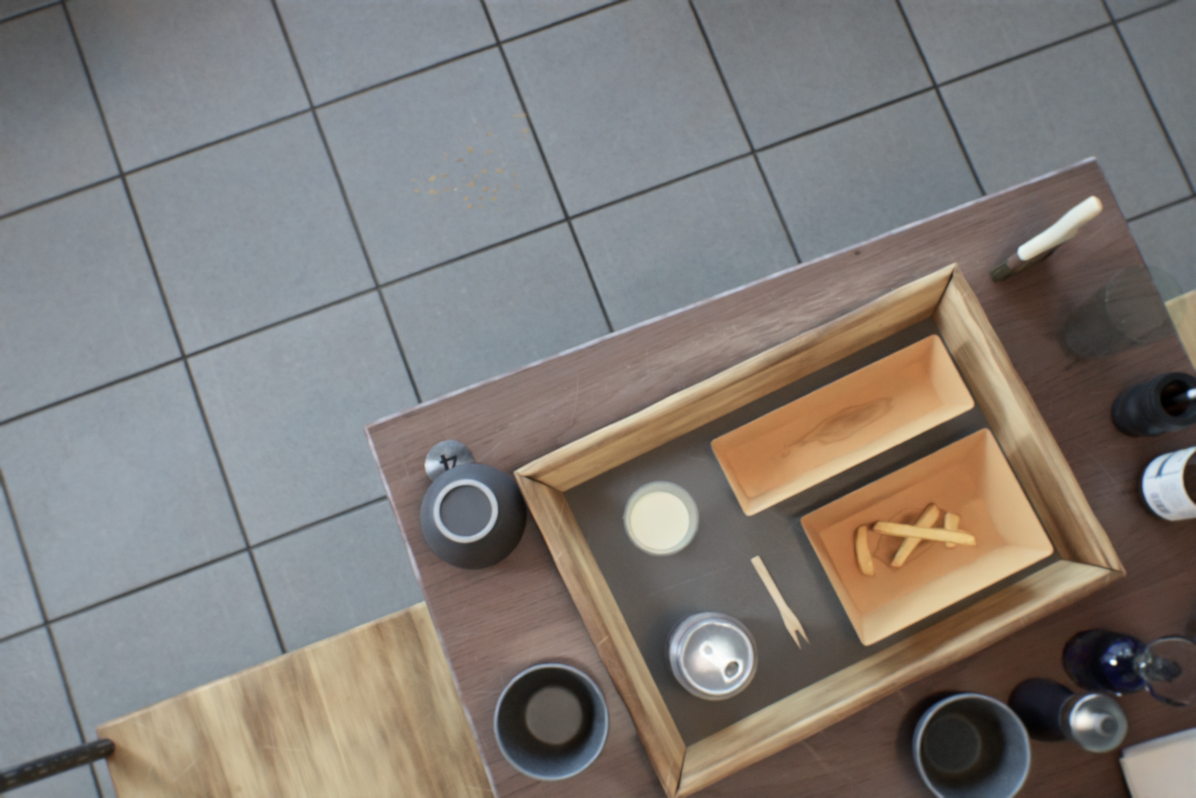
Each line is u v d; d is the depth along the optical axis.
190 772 1.323
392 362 1.871
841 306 1.124
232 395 1.860
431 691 1.339
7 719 1.784
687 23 1.961
